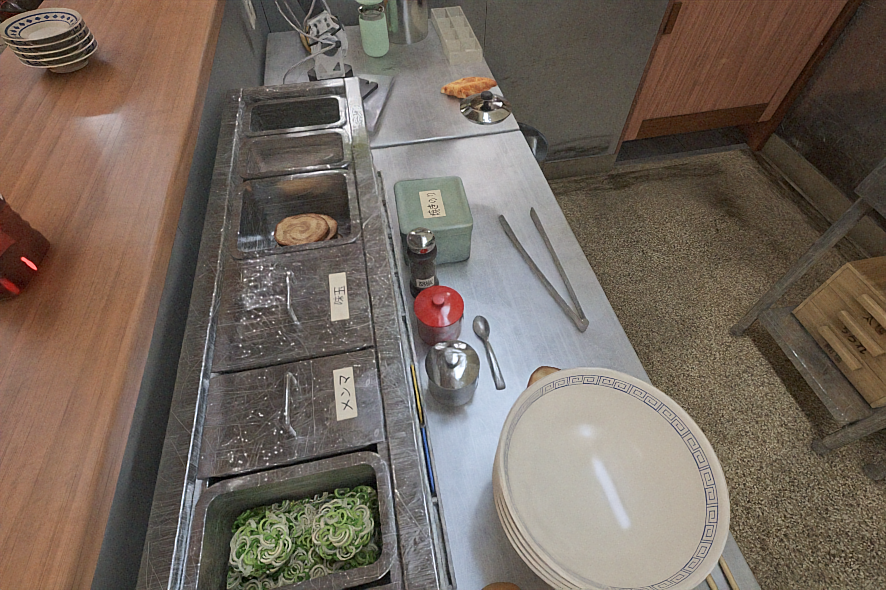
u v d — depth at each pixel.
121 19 0.772
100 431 0.343
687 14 1.646
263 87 0.804
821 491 1.295
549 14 1.532
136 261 0.446
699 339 1.596
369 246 0.571
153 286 0.439
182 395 0.451
